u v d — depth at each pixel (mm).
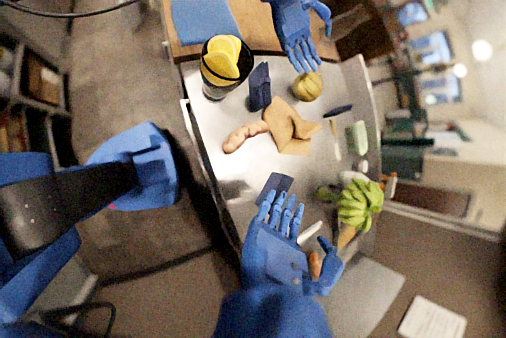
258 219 178
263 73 270
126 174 443
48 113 427
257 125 319
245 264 109
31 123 343
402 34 2242
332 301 498
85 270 757
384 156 1920
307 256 509
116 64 786
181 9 238
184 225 1177
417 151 1503
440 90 2085
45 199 99
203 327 515
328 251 142
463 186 694
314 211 485
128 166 457
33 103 273
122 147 640
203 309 637
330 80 465
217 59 163
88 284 664
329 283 98
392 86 3298
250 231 149
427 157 1218
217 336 53
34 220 71
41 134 415
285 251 131
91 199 232
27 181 71
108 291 730
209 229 1273
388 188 344
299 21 184
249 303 62
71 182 178
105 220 883
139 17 736
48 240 85
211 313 606
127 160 456
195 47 275
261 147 370
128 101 892
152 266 1070
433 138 1318
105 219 883
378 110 2592
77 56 585
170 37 247
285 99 387
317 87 326
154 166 790
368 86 420
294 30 199
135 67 865
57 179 141
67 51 489
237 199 359
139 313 576
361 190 319
